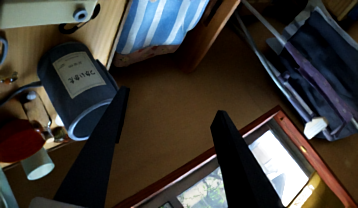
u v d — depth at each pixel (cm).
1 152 51.5
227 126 15.1
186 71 138.9
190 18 109.6
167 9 95.1
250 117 150.6
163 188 106.7
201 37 125.3
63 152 97.6
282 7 237.3
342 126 121.5
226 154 14.2
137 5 85.3
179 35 106.3
